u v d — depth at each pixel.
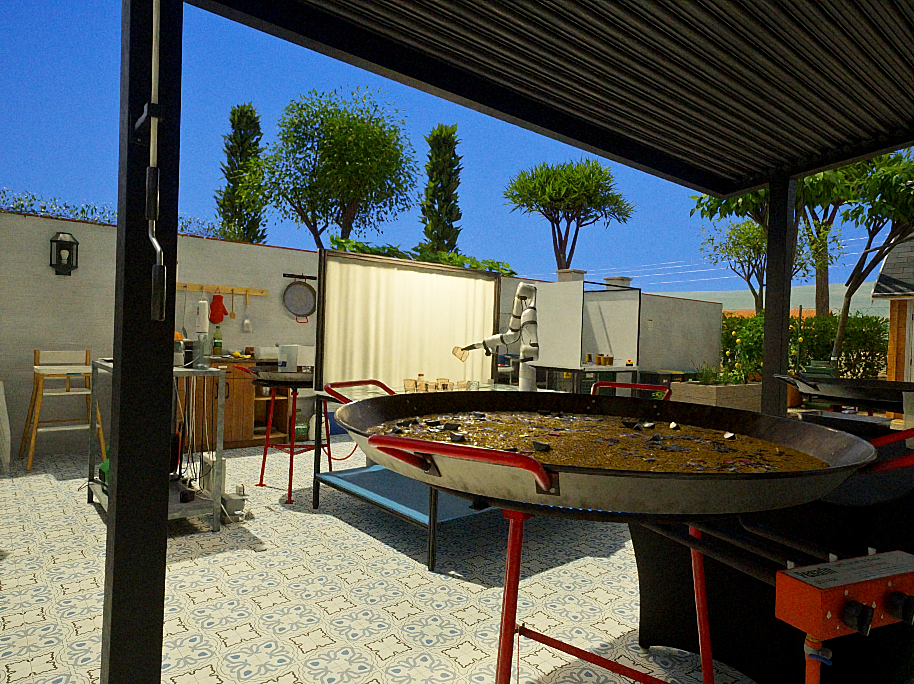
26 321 4.845
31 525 3.251
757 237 14.246
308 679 1.900
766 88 2.950
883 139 3.592
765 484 0.858
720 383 8.188
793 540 0.962
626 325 7.632
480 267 8.165
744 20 2.346
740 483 0.843
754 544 0.932
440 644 2.136
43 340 4.920
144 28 1.457
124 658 1.467
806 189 7.059
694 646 1.967
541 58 2.566
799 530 1.583
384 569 2.787
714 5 2.265
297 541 3.116
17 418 4.826
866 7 2.347
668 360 11.198
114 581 1.447
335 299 3.807
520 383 3.261
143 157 1.461
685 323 11.561
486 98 2.768
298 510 3.647
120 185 1.499
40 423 4.924
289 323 6.288
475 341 4.639
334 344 3.813
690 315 11.675
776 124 3.344
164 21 1.485
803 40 2.533
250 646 2.085
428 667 1.988
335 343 3.823
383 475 3.686
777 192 3.998
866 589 0.741
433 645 2.128
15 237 4.787
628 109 3.046
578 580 2.742
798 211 7.449
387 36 2.367
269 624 2.241
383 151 7.259
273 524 3.373
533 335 3.299
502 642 1.145
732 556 0.871
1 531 3.150
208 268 5.741
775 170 4.033
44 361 4.786
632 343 7.555
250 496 3.916
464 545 3.138
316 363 3.688
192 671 1.928
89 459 3.665
